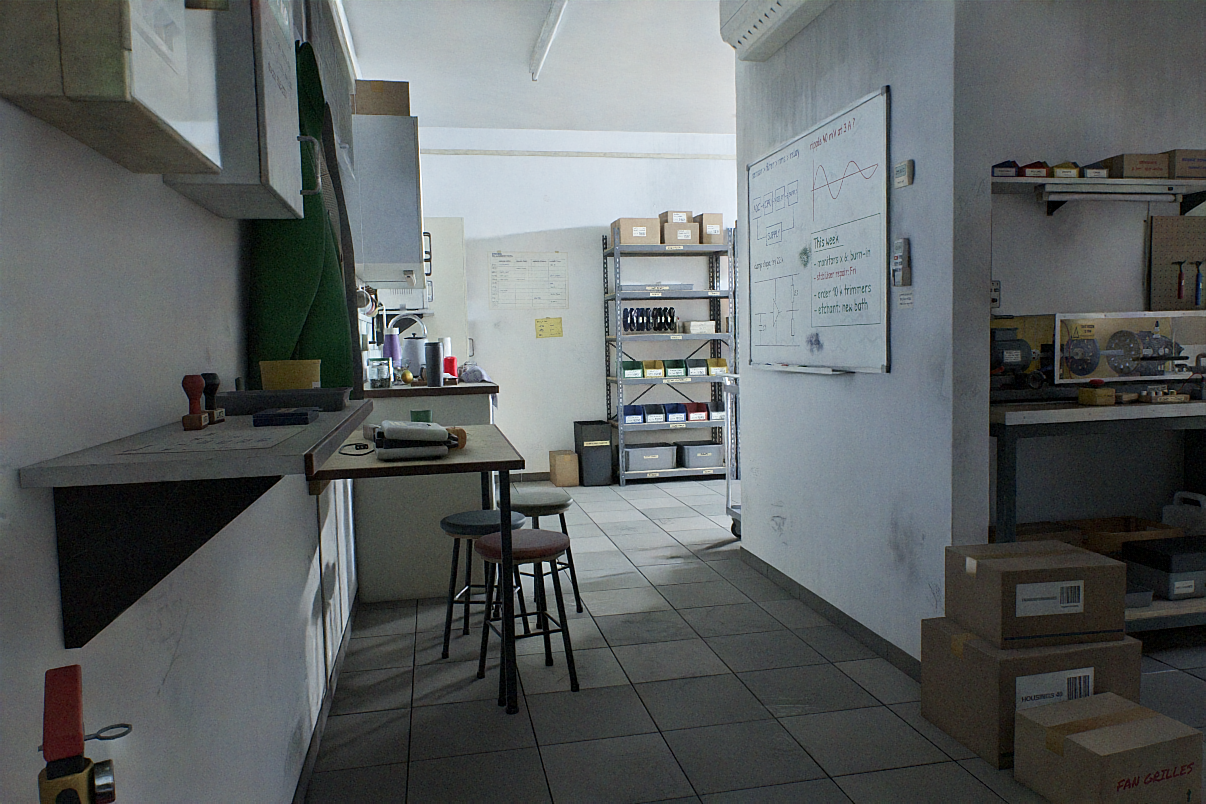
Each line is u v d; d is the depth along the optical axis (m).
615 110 5.993
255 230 1.576
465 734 2.352
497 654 2.955
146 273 1.062
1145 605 2.736
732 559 4.145
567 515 5.304
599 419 6.722
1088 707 2.039
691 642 3.022
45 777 0.593
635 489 6.173
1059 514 3.421
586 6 4.126
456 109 5.865
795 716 2.411
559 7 3.929
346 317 1.642
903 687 2.591
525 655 2.937
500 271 6.487
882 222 2.708
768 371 3.702
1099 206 3.361
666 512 5.319
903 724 2.345
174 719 1.101
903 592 2.692
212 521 0.803
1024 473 3.376
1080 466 3.425
